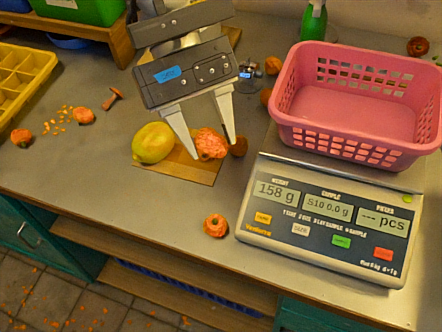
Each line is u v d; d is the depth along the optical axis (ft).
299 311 2.362
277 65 2.863
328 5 3.150
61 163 2.655
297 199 2.064
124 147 2.688
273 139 2.172
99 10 2.807
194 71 1.691
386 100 2.242
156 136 2.410
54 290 4.915
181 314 4.611
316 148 2.031
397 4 2.921
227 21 3.419
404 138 2.080
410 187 1.924
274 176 2.121
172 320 4.581
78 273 4.370
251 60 3.096
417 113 2.145
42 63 3.213
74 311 4.739
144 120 2.820
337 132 1.801
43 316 4.734
